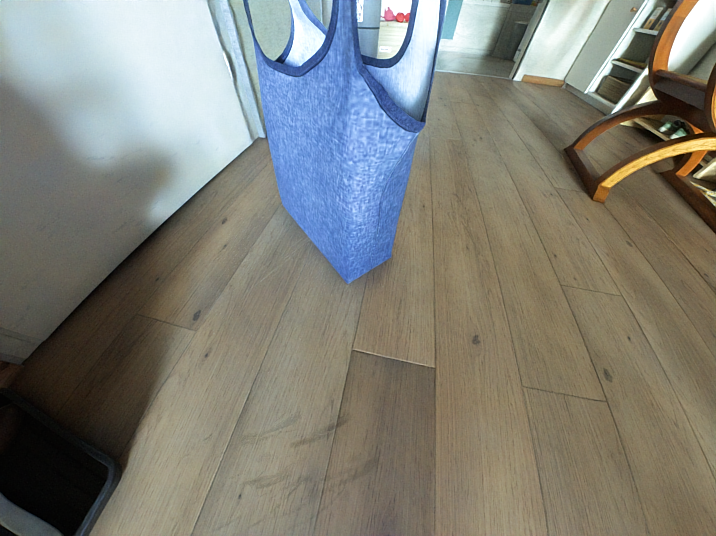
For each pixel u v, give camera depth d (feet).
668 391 1.231
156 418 1.128
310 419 1.159
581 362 1.356
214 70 2.266
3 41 0.900
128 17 1.415
